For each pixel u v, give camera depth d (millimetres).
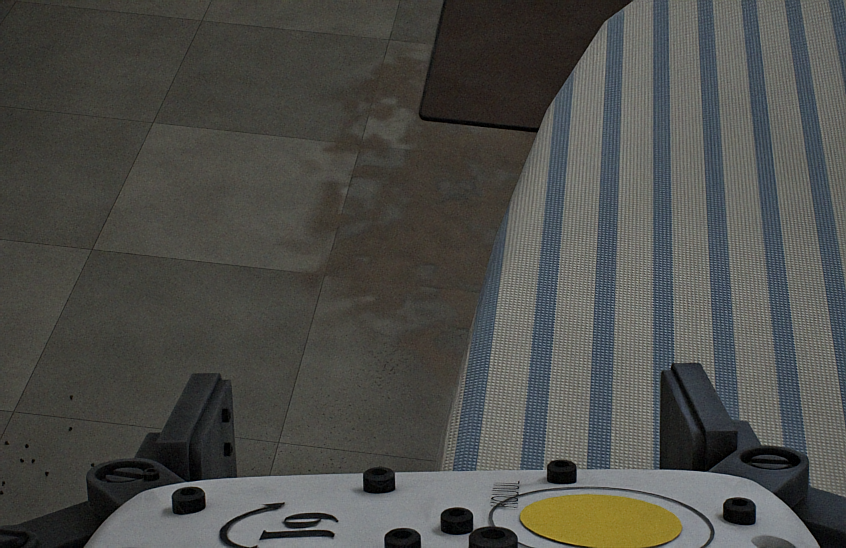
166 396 1750
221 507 205
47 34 2375
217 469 265
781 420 523
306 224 2021
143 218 2014
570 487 208
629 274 582
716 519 197
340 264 1956
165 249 1964
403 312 1888
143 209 2030
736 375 540
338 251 1978
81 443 1685
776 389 535
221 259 1953
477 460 500
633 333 555
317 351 1823
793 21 746
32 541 228
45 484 1635
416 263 1965
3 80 2264
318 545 187
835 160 651
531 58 2372
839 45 729
